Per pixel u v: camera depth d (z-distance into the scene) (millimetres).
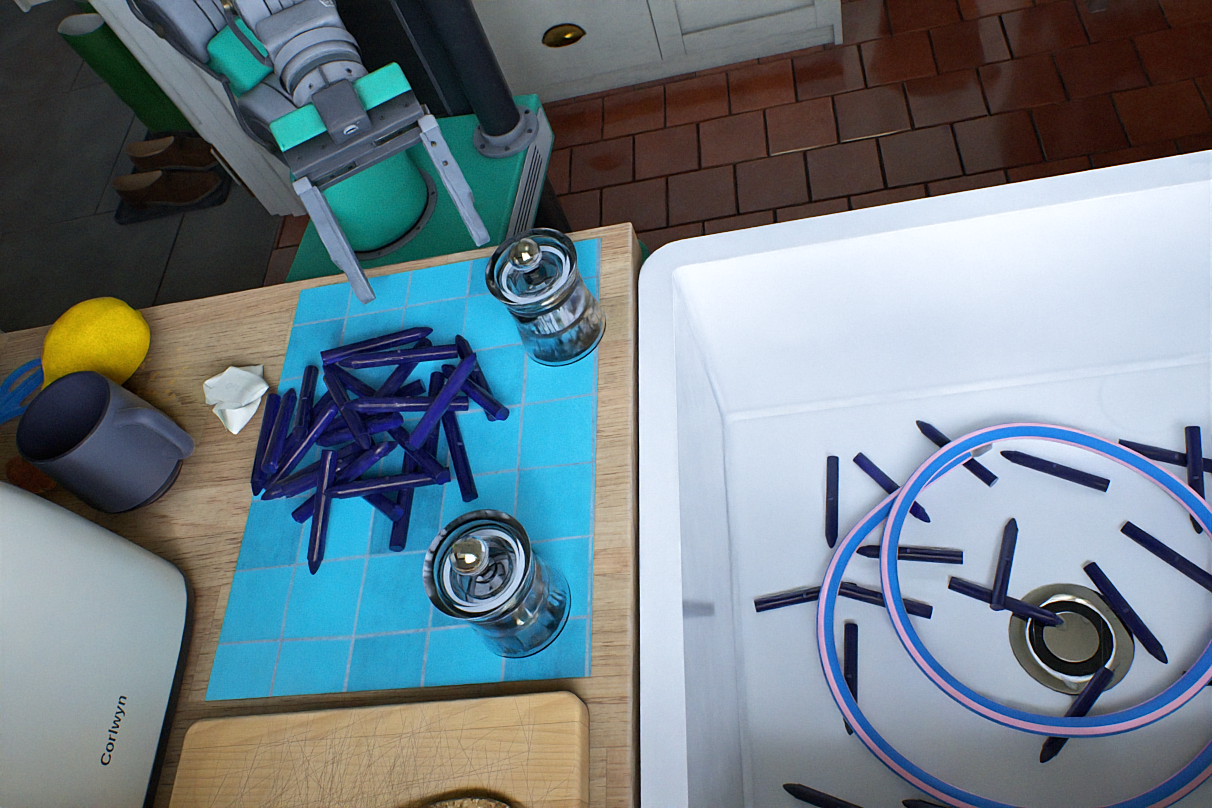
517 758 531
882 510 795
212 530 702
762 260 720
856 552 805
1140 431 800
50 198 2639
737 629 802
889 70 2031
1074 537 770
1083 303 759
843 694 727
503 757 534
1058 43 1943
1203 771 650
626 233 746
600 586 596
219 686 631
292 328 789
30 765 510
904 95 1994
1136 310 766
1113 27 1926
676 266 728
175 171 2535
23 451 664
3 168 2787
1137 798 656
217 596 670
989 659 739
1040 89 1893
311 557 650
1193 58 1832
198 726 596
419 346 721
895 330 794
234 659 639
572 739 529
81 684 551
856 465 853
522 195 1172
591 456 646
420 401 671
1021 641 738
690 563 635
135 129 2705
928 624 765
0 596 509
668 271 727
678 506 622
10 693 505
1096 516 774
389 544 641
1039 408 835
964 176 1842
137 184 2488
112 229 2484
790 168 1961
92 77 2924
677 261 730
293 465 698
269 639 639
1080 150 1790
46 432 700
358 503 678
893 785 711
